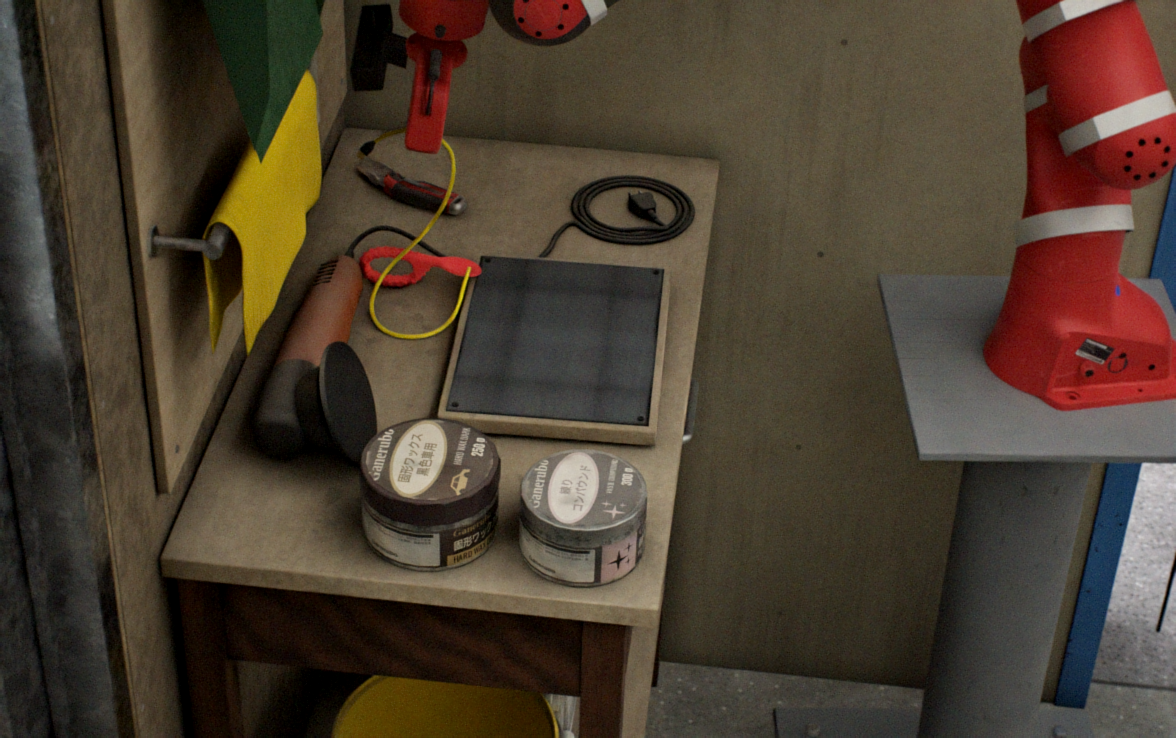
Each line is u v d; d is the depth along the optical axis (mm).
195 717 2084
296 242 2020
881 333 2695
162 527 1966
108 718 1874
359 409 2068
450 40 2072
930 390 2310
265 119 1806
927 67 2470
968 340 2389
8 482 1704
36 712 1828
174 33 1807
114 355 1769
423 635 1993
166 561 1952
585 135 2577
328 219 2431
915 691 3042
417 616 1980
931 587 2931
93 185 1673
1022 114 2491
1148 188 2528
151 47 1745
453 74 2549
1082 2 2024
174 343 1897
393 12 2510
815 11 2445
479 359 2175
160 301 1841
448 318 2277
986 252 2606
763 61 2490
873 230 2607
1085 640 2946
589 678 1990
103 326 1732
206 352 2011
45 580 1775
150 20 1735
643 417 2101
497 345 2196
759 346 2729
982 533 2446
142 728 1963
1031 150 2219
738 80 2508
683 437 2242
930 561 2904
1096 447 2237
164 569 1958
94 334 1711
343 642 2011
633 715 2708
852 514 2872
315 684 2774
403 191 2451
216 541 1972
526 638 1980
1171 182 2514
